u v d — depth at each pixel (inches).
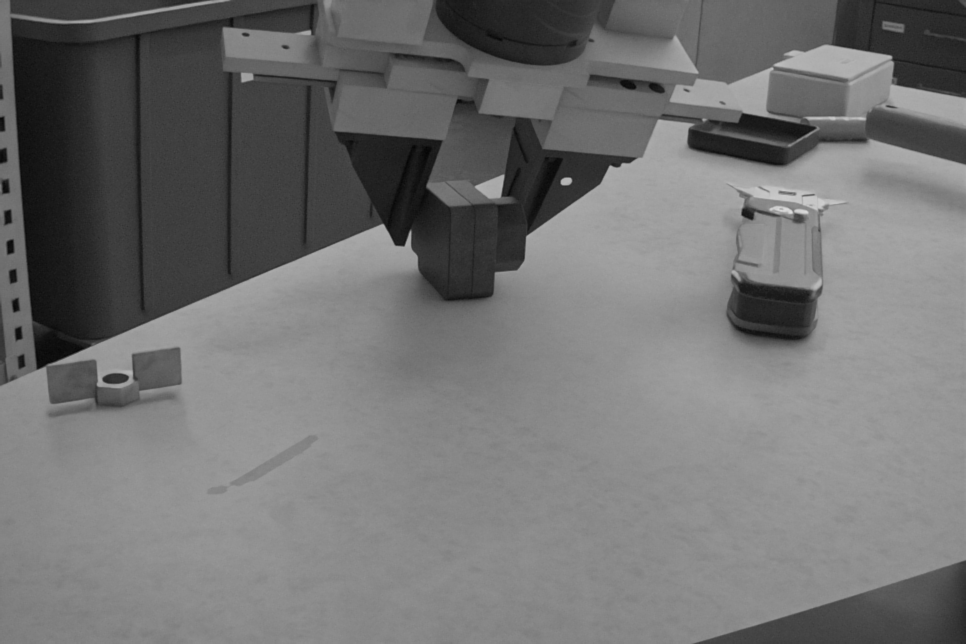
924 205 25.27
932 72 132.36
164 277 85.11
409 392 15.75
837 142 30.05
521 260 19.19
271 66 16.85
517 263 19.25
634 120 18.44
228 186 88.50
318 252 20.46
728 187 25.54
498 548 12.50
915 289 20.39
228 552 12.12
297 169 95.07
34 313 83.32
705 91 19.41
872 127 27.88
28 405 14.76
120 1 107.13
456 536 12.67
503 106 17.19
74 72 73.92
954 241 23.06
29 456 13.60
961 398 16.41
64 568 11.63
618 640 11.15
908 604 8.64
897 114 27.50
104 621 10.90
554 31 16.64
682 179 25.89
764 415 15.65
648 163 26.94
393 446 14.39
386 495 13.35
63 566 11.66
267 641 10.83
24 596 11.14
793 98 32.24
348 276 19.49
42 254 80.71
